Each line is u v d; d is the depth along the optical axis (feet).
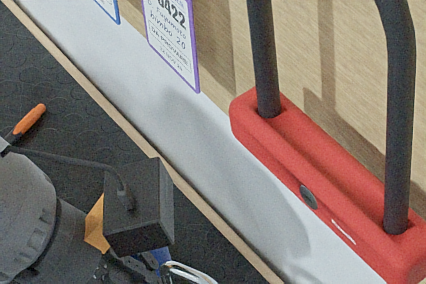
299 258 3.233
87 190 3.638
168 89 3.407
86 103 3.888
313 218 2.976
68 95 3.922
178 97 3.369
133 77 3.636
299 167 2.239
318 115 2.512
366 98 2.273
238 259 3.408
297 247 3.198
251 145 2.366
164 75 3.369
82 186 3.651
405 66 1.751
